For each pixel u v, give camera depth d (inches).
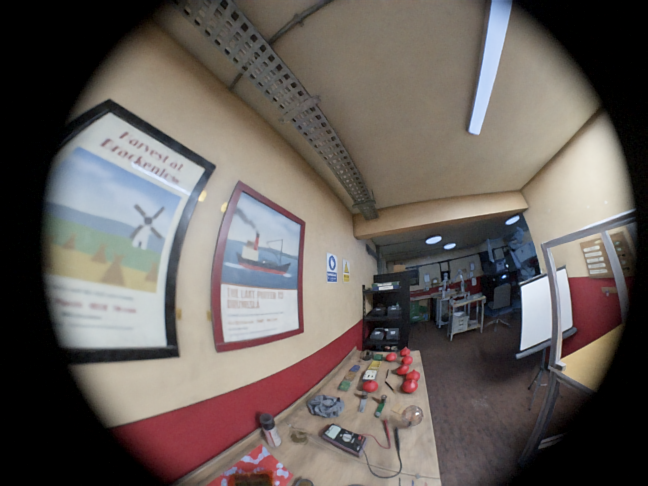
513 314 33.30
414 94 11.22
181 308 5.27
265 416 4.93
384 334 54.41
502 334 28.68
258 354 11.49
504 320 39.37
